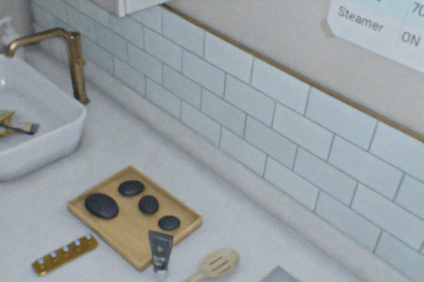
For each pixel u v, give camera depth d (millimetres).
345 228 1121
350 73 953
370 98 945
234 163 1302
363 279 1136
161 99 1439
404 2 823
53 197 1286
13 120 1496
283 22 1017
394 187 980
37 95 1551
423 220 968
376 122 947
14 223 1215
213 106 1279
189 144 1416
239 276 1134
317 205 1154
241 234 1228
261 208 1296
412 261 1026
